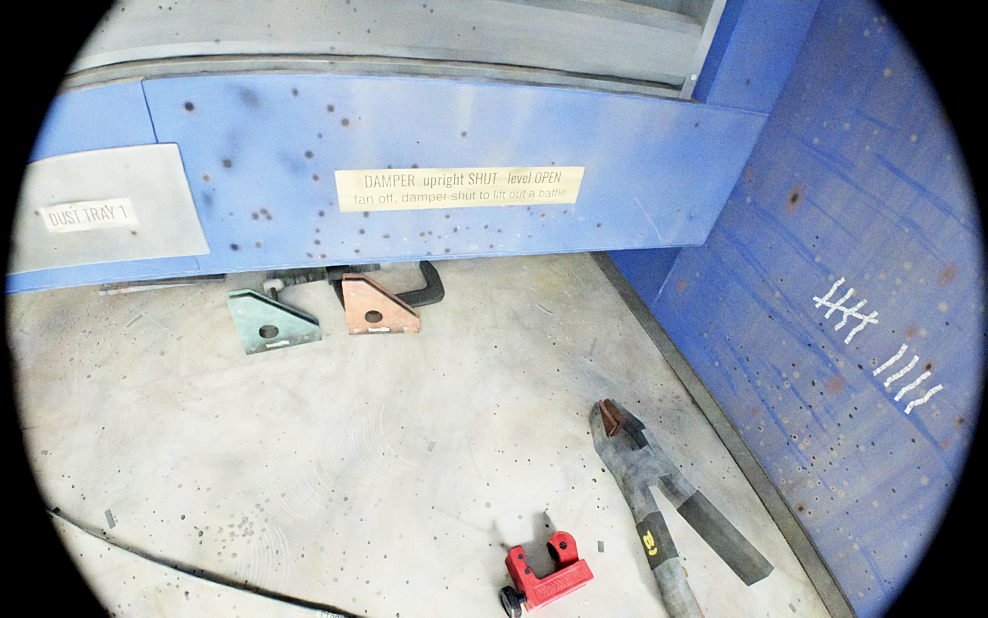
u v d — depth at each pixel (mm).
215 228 302
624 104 328
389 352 477
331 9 244
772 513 384
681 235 452
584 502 383
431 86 280
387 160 307
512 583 325
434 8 260
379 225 342
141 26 213
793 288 378
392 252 363
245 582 292
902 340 288
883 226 295
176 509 319
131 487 323
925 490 267
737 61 326
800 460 381
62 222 254
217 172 275
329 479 364
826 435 354
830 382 349
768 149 386
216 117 252
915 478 277
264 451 371
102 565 271
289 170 290
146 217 276
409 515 352
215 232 304
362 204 324
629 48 313
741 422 449
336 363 455
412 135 299
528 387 470
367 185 315
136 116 234
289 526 329
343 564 316
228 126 258
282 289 524
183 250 302
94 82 222
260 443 376
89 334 424
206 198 284
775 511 386
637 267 603
